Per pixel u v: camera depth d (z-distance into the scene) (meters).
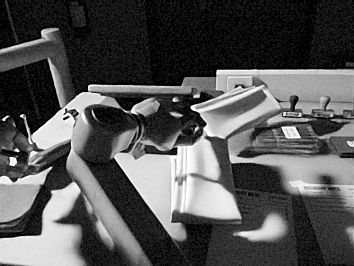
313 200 0.640
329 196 0.648
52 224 0.622
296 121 0.949
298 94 1.061
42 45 1.287
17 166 0.626
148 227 0.479
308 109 1.017
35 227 0.617
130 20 2.771
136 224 0.473
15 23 2.975
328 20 2.498
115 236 0.480
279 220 0.597
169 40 2.893
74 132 0.514
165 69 3.038
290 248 0.539
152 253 0.447
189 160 0.684
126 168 0.777
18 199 0.664
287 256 0.525
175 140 0.611
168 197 0.673
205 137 0.739
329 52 2.615
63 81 1.417
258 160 0.778
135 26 2.788
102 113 0.510
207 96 0.937
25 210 0.628
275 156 0.790
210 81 1.570
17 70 3.225
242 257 0.528
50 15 2.790
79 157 0.528
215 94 0.991
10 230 0.602
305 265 0.510
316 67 2.677
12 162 0.830
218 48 2.851
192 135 0.683
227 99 0.865
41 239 0.589
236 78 1.060
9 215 0.618
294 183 0.694
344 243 0.541
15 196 0.673
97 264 0.533
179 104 0.674
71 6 2.632
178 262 0.455
